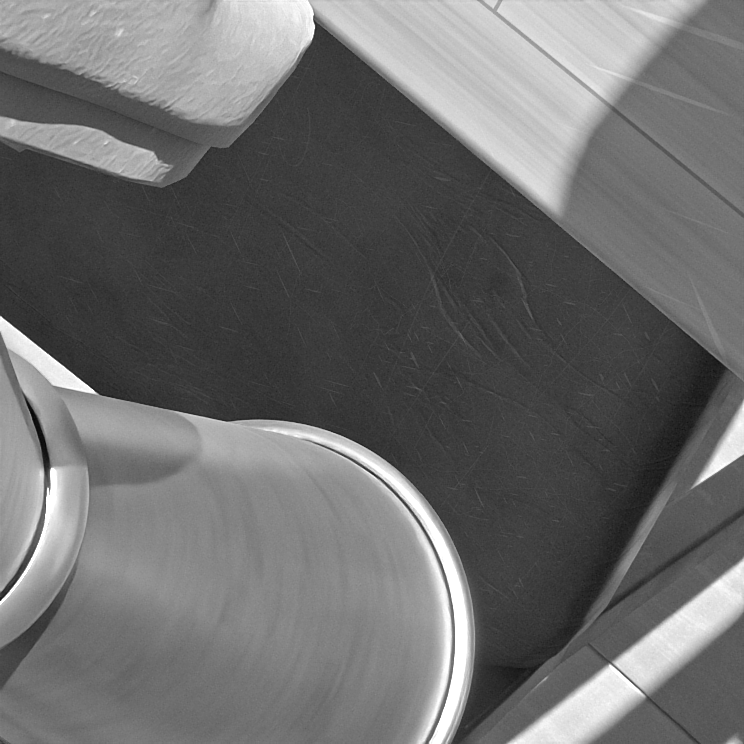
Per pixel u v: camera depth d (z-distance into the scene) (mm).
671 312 310
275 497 179
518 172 317
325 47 685
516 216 669
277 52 102
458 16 313
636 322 664
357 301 713
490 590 734
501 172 319
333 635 185
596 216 312
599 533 705
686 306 308
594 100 305
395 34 321
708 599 1627
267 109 707
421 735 209
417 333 705
